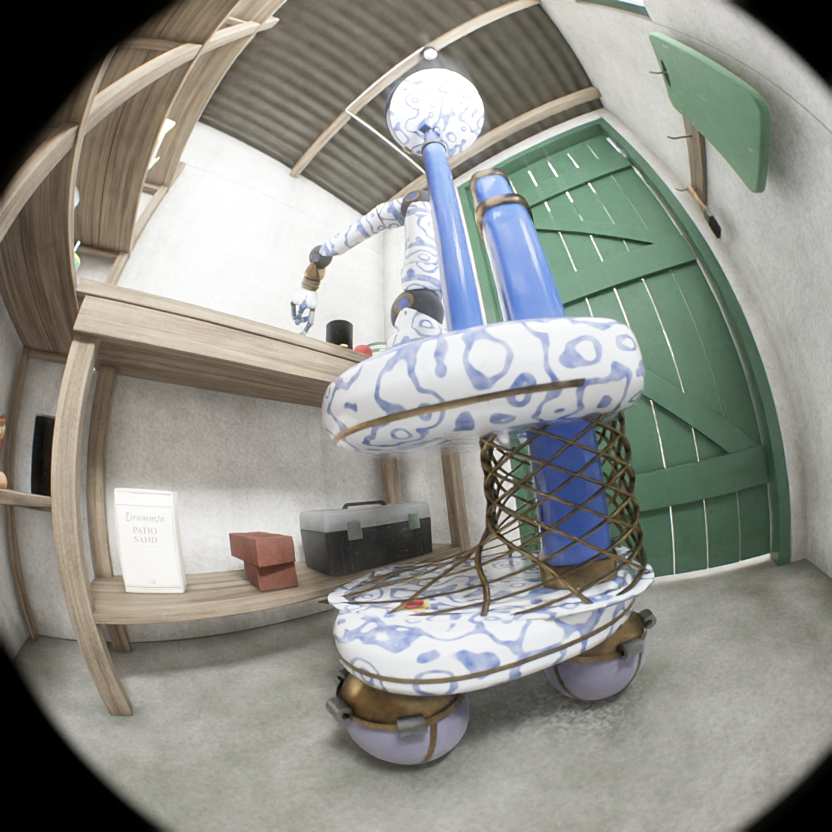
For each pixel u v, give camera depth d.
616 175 0.947
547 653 0.278
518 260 0.485
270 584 0.561
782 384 0.537
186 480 0.696
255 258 1.013
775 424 0.551
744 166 0.246
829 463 0.327
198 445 0.753
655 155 0.761
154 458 0.621
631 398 0.338
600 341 0.312
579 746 0.244
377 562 0.824
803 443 0.462
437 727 0.250
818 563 0.329
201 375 0.700
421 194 0.625
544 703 0.377
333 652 0.634
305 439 1.094
